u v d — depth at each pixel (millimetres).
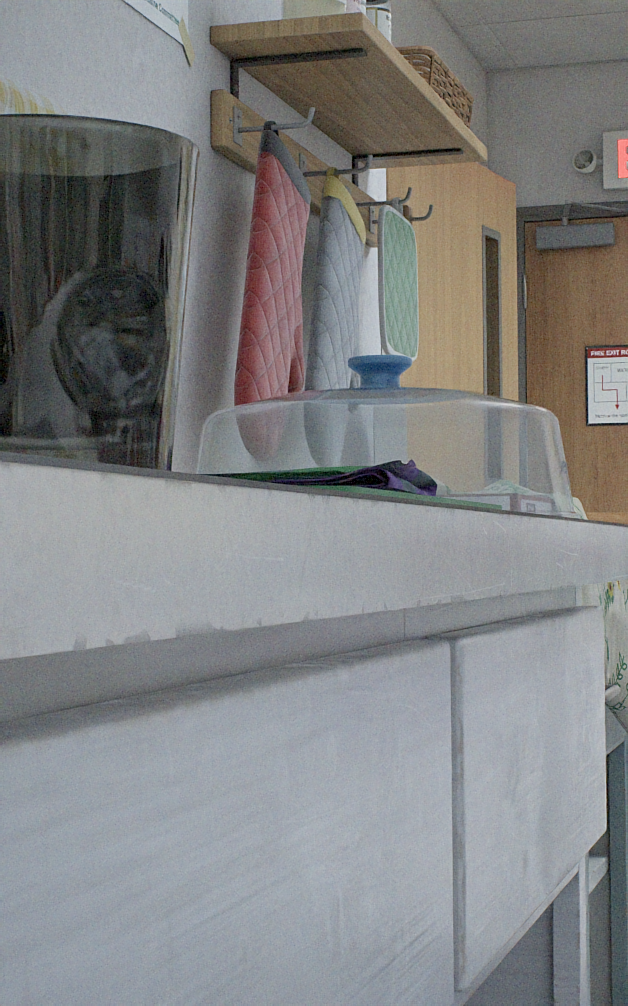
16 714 415
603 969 2042
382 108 2062
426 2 5612
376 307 2413
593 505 6365
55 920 389
